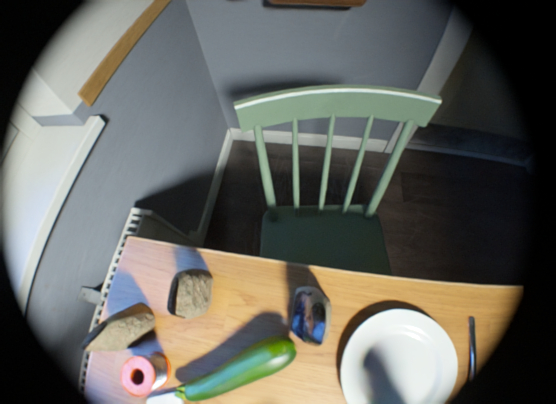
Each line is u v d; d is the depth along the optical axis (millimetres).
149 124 711
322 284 398
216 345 371
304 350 358
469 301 360
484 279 1011
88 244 533
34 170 442
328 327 287
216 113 1215
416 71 881
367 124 506
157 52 688
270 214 729
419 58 829
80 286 513
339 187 1289
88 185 518
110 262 611
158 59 700
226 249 1196
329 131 528
